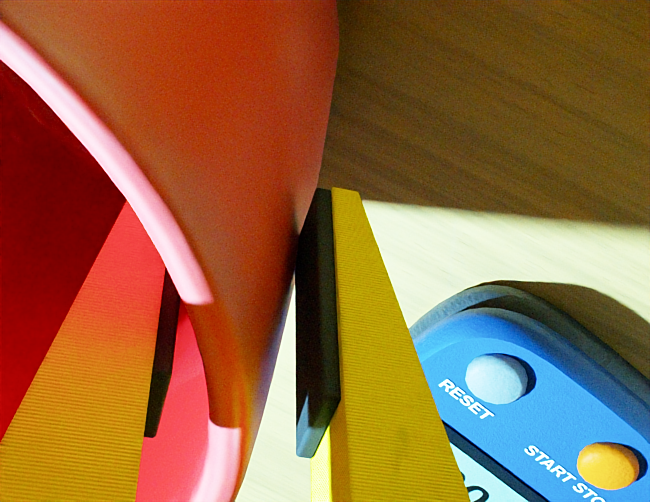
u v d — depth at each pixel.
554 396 0.190
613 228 0.182
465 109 0.176
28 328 0.170
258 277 0.098
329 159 0.191
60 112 0.080
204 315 0.089
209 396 0.097
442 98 0.176
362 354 0.097
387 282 0.106
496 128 0.176
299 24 0.133
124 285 0.095
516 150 0.178
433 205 0.190
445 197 0.188
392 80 0.177
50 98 0.080
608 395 0.187
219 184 0.092
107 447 0.081
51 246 0.184
